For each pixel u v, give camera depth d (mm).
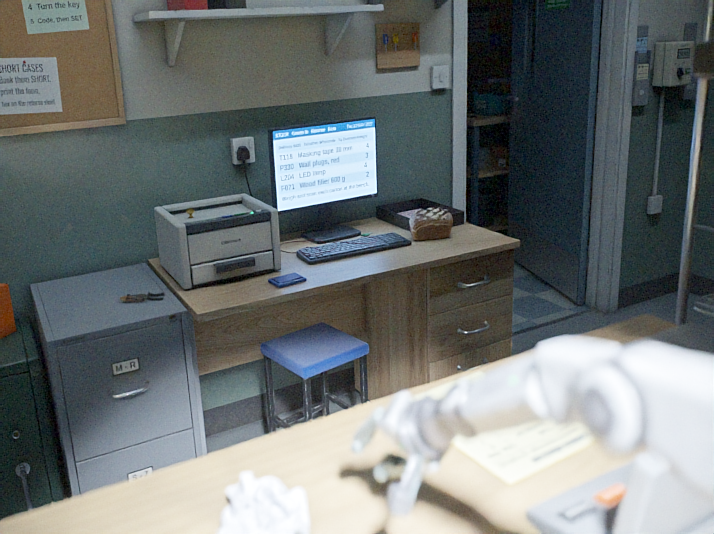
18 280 2517
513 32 4708
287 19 2776
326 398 2827
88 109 2488
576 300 4216
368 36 2962
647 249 4140
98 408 2149
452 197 3354
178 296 2343
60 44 2399
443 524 963
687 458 481
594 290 4117
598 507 926
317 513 998
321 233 2895
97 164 2557
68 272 2594
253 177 2857
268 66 2783
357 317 3063
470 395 733
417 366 2752
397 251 2661
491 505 997
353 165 2899
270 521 966
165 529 981
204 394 2971
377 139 3095
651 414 504
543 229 4549
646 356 526
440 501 1010
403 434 829
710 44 1129
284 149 2718
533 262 4733
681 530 842
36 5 2338
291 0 2767
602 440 541
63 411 2100
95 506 1038
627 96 3756
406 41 3036
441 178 3309
